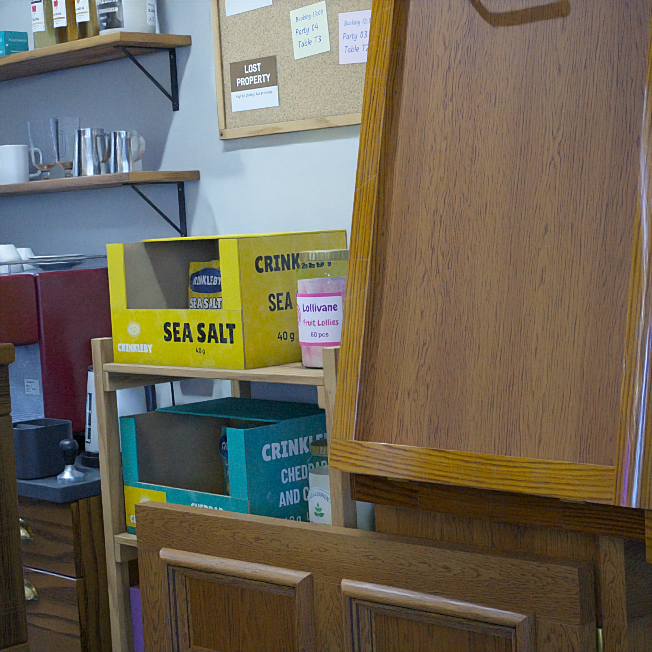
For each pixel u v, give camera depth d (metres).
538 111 2.117
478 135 2.194
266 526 2.444
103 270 3.394
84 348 3.358
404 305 2.260
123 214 3.495
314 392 3.079
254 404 2.997
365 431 2.288
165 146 3.357
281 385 3.151
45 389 3.290
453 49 2.250
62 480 3.019
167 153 3.355
